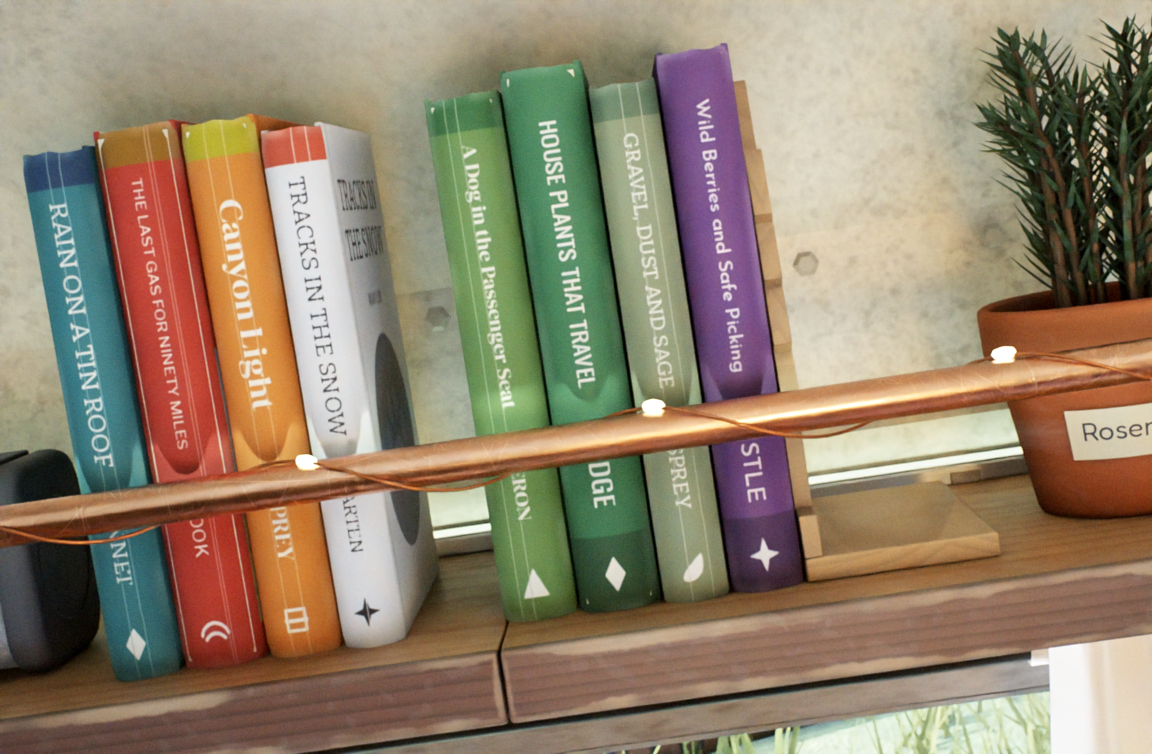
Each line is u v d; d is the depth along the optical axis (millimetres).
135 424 545
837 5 630
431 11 614
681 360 534
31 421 695
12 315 687
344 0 606
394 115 652
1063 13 641
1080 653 623
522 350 540
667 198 532
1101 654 641
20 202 666
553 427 517
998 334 574
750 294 532
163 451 543
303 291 535
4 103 632
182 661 557
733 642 512
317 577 547
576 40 632
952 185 673
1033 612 509
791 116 662
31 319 688
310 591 546
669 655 513
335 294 536
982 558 541
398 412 605
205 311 544
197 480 521
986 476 665
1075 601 508
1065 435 567
